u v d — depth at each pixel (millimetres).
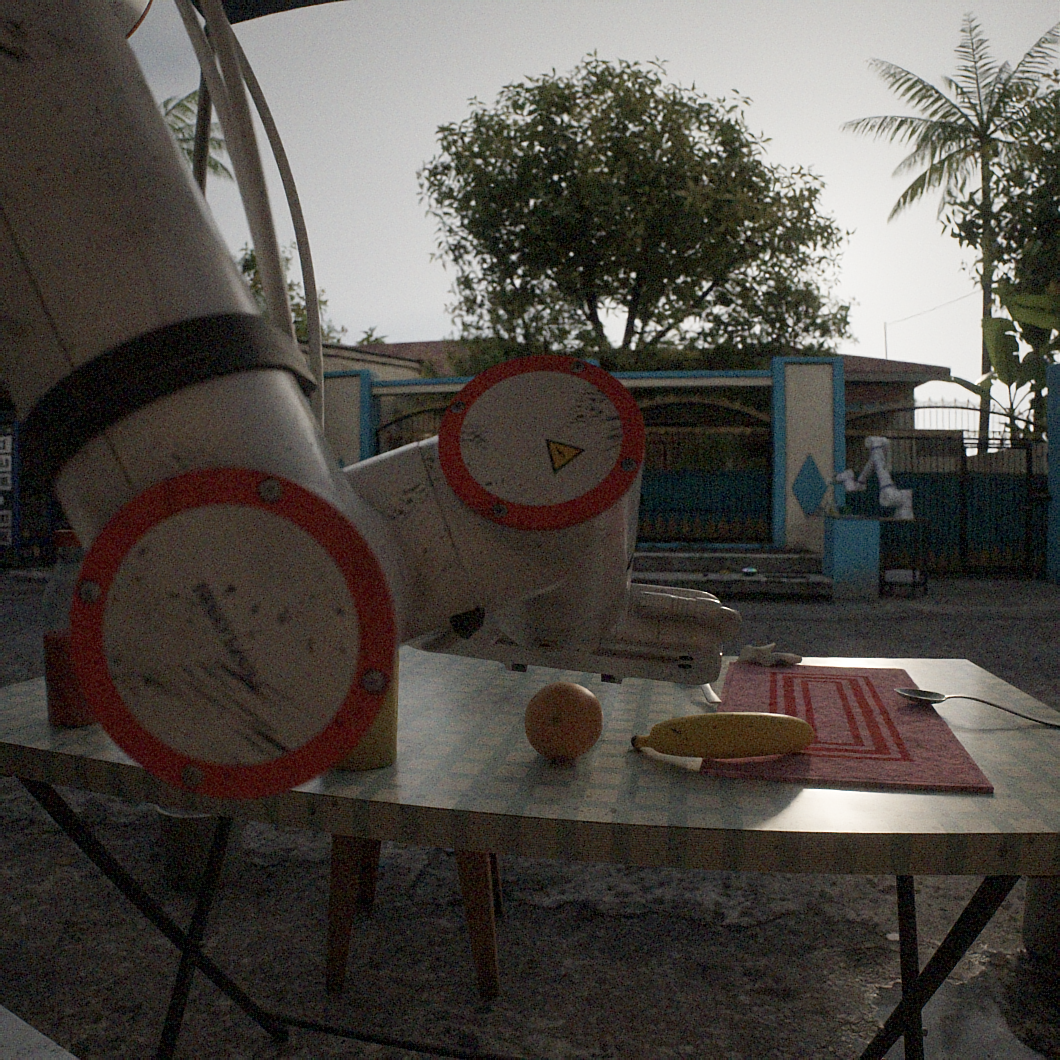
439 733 716
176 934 922
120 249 176
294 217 370
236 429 184
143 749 170
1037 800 497
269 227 221
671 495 8990
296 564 173
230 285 199
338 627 174
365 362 11392
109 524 168
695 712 782
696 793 558
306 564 173
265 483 171
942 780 543
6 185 169
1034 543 8271
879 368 13124
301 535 173
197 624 171
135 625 169
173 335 177
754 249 10258
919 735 658
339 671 174
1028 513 8249
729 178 9345
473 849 530
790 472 8506
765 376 8538
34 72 171
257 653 172
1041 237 10161
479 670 990
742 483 8788
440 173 10627
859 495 8733
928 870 461
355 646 175
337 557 174
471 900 1347
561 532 273
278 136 364
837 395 8316
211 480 170
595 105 11254
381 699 175
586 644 384
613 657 446
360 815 548
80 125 176
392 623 175
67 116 174
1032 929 1354
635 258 10623
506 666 525
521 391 298
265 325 203
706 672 442
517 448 285
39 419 175
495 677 950
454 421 294
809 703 785
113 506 177
